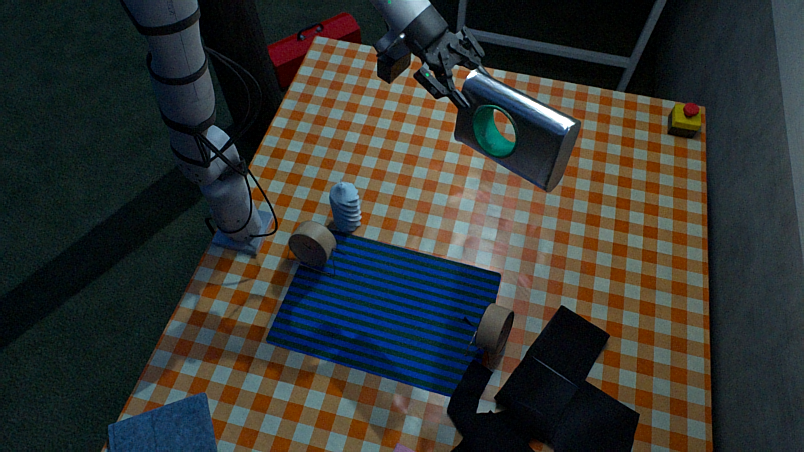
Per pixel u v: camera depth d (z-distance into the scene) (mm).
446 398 1178
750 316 1408
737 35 1900
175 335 1246
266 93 2410
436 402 1174
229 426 1146
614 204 1437
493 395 1182
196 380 1194
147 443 1113
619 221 1410
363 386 1190
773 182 1440
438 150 1525
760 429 1260
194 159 1044
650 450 1128
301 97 1623
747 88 1724
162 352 1226
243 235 1323
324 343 1236
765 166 1501
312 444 1129
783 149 1427
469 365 1211
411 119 1582
